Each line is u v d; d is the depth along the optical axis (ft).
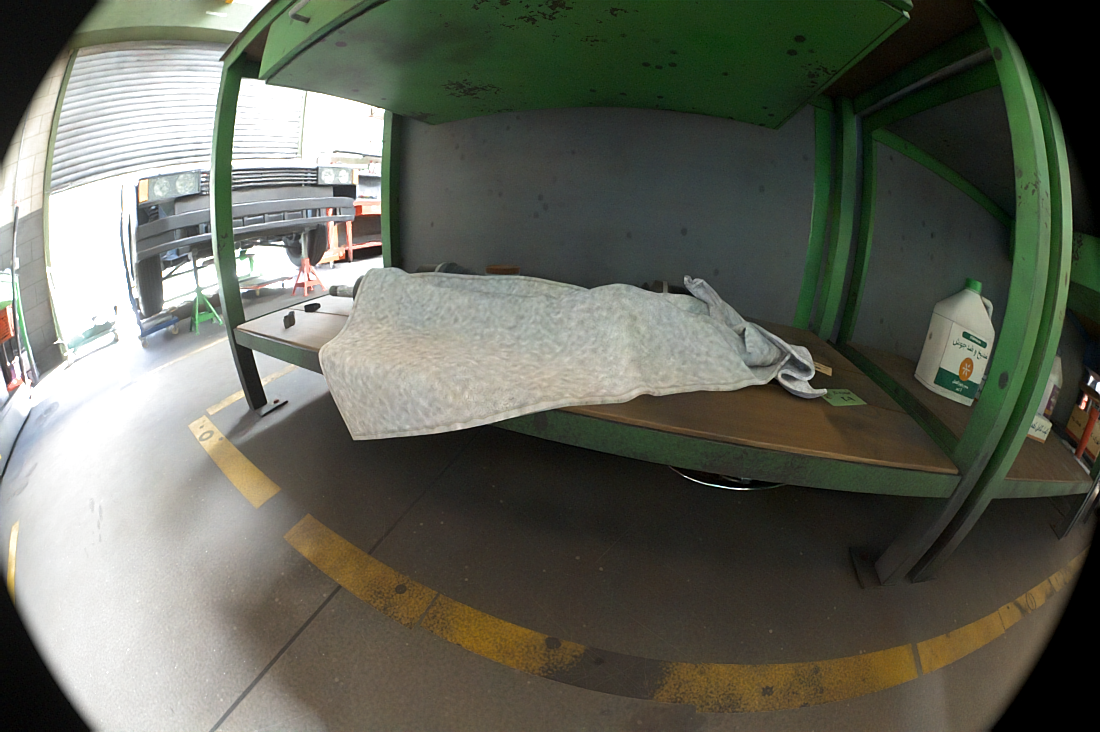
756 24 0.583
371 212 12.770
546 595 1.066
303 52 0.771
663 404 1.019
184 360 2.739
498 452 1.874
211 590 0.700
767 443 0.816
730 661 0.729
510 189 2.706
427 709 0.605
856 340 2.089
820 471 0.754
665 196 2.314
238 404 2.033
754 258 2.243
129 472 0.983
